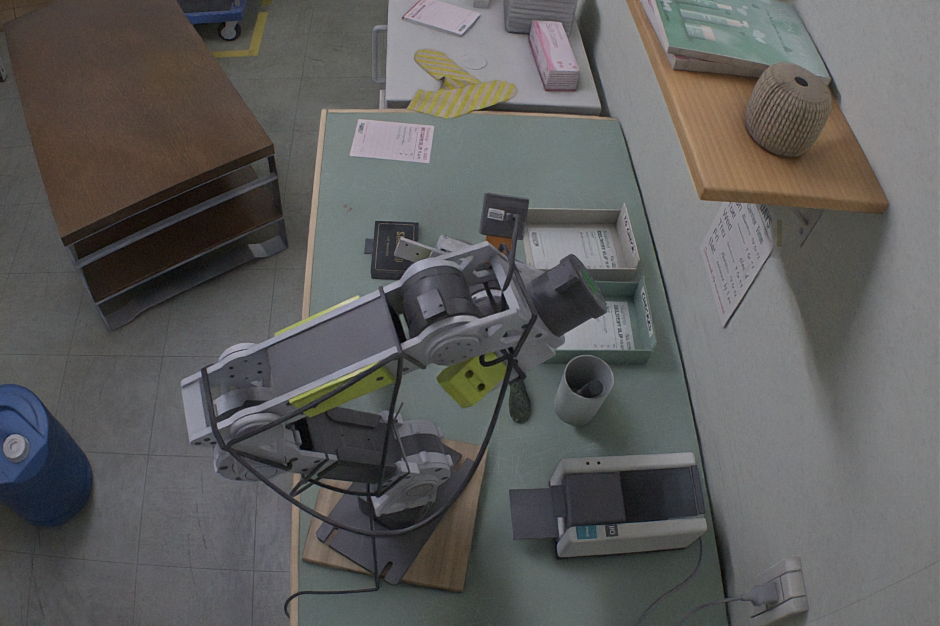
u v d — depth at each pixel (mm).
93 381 1947
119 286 1933
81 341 2011
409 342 605
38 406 1538
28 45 2090
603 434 1106
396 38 1590
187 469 1839
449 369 676
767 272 913
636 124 1420
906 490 609
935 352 576
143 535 1728
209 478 1832
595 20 1669
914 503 594
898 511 618
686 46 698
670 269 1264
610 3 1542
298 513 1004
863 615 654
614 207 1357
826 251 768
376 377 618
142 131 1877
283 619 1655
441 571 959
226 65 2715
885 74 627
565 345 1180
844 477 722
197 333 2061
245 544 1748
